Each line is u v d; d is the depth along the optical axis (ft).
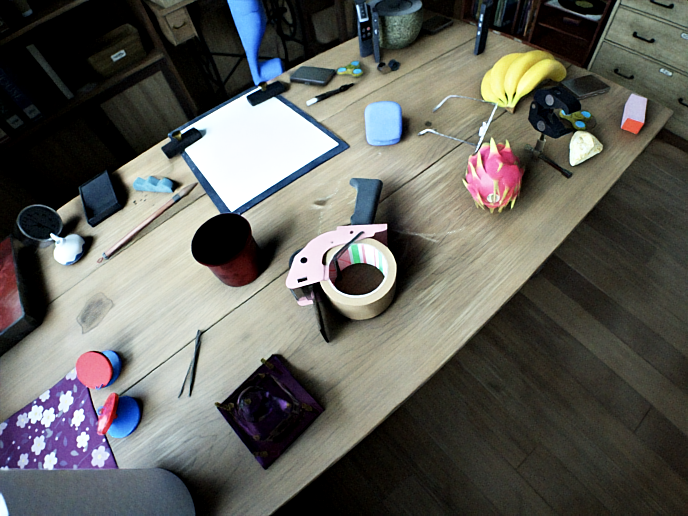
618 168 1.721
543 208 1.645
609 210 4.260
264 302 1.573
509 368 3.420
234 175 2.043
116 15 4.486
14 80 3.679
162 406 1.367
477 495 2.852
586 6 5.220
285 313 1.530
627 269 3.783
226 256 1.735
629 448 2.821
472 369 3.475
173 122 5.385
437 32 2.728
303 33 5.521
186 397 1.377
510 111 2.044
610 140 1.841
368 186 1.675
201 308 1.598
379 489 2.999
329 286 1.370
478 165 1.542
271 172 2.010
